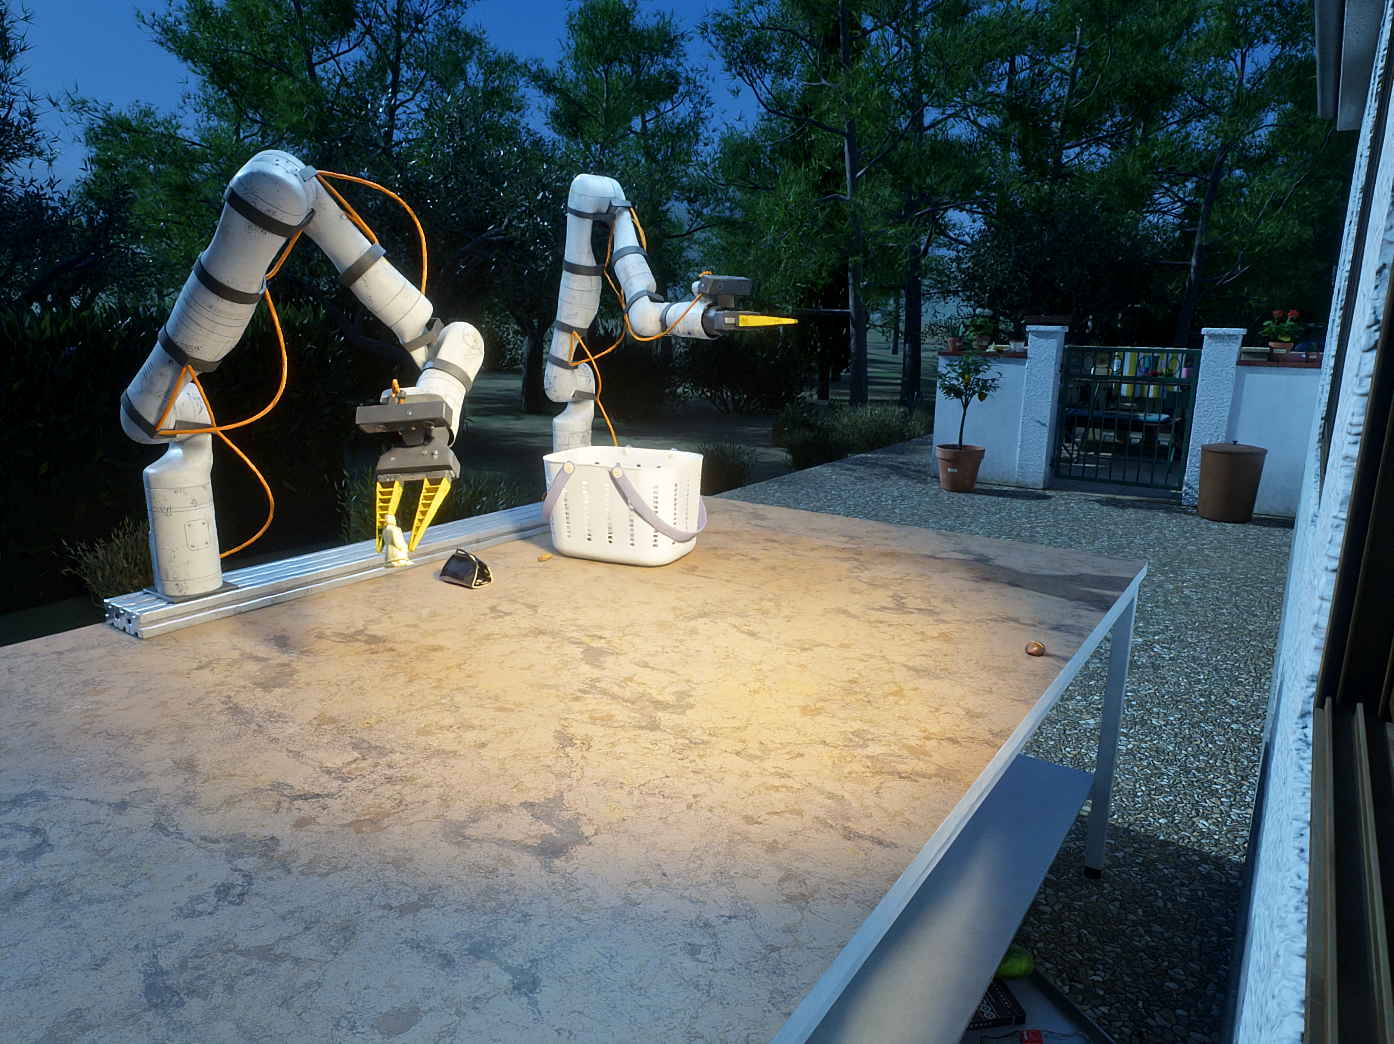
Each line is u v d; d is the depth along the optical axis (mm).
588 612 1500
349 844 838
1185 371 7716
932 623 1467
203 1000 646
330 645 1338
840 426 11075
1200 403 5939
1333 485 801
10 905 747
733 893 774
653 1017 636
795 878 795
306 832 856
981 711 1139
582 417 2118
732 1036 620
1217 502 5604
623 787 945
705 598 1582
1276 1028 425
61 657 1279
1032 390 6527
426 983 665
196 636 1368
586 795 929
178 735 1049
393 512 1191
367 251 1260
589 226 1932
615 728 1080
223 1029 621
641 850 834
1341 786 570
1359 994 393
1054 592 1642
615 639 1377
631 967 684
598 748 1030
